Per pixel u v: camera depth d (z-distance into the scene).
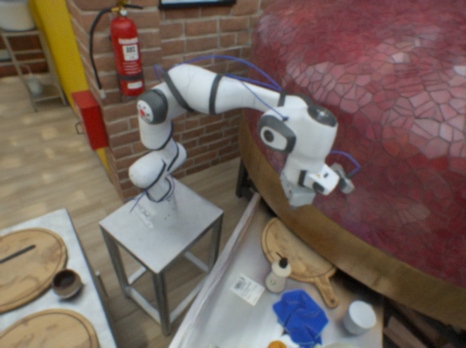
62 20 1.842
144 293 1.861
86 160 2.711
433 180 0.741
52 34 2.483
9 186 2.395
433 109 0.722
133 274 1.802
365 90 0.803
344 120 0.842
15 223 2.145
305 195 0.730
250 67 1.341
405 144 0.750
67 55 2.179
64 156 2.722
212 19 1.884
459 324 0.976
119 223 1.336
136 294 1.714
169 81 0.795
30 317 0.919
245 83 0.793
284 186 0.781
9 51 2.751
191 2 1.709
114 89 1.697
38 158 2.668
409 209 0.819
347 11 1.020
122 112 1.810
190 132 2.375
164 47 1.810
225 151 2.786
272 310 1.014
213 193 2.563
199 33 1.887
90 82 1.810
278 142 0.668
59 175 2.539
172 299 1.851
